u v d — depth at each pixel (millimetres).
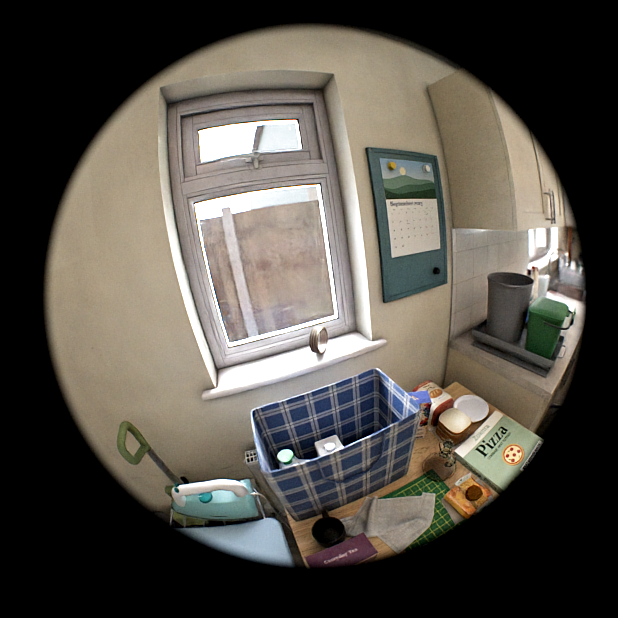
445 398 709
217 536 330
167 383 636
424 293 899
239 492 418
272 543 327
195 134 608
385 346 890
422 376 1028
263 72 511
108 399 563
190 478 743
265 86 601
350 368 856
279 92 636
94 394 538
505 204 601
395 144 706
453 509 384
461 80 512
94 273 485
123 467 619
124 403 589
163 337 605
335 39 519
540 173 629
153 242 539
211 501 400
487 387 816
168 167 586
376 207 723
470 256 950
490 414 674
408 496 483
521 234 1131
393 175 718
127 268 525
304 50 508
